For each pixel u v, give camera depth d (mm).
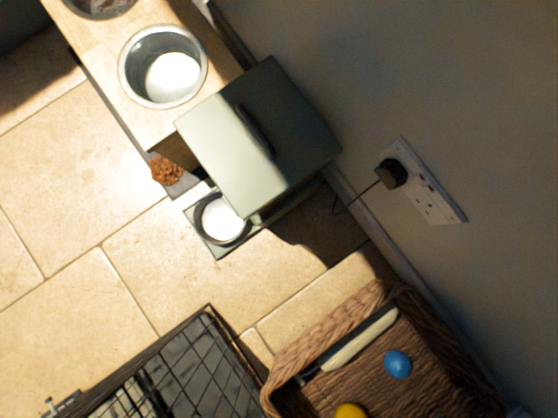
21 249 798
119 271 791
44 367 767
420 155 362
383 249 744
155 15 599
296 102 409
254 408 737
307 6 373
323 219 802
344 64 383
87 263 793
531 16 172
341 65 391
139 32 594
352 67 371
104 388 428
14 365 768
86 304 782
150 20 598
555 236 258
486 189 297
